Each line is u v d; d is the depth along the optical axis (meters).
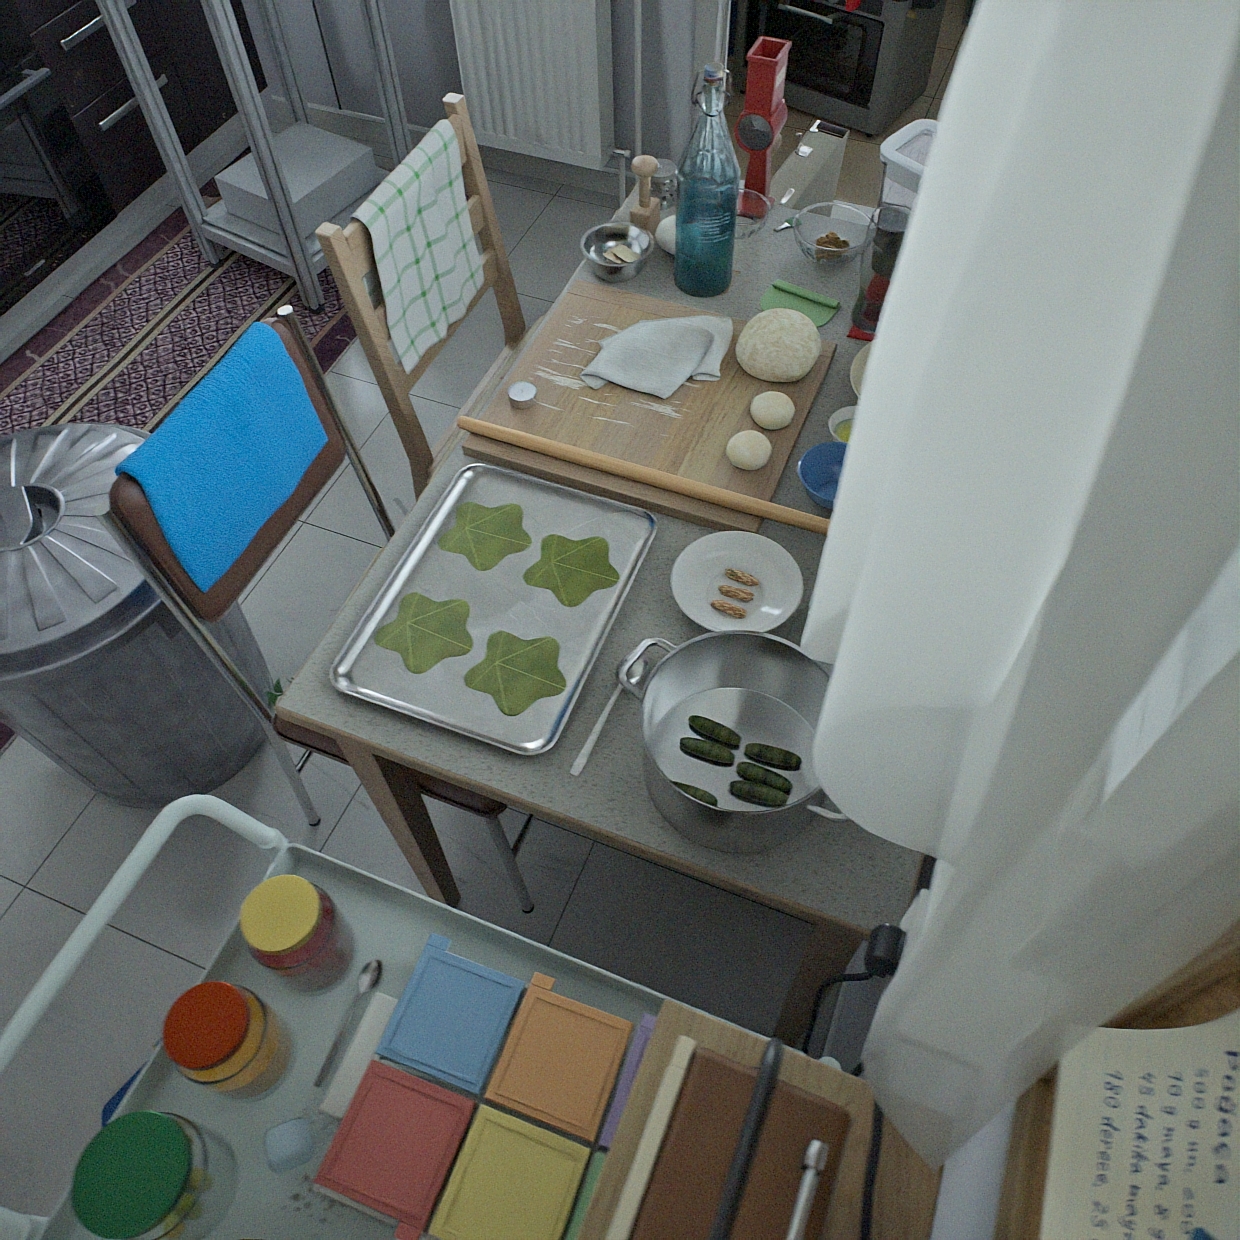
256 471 1.282
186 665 1.590
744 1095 0.482
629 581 1.164
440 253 1.594
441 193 1.580
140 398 2.459
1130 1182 0.301
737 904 1.723
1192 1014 0.312
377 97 2.994
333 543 2.195
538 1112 0.793
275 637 2.054
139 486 1.139
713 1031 0.641
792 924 1.702
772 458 1.272
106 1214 0.705
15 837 1.811
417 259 1.540
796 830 0.979
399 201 1.461
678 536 1.224
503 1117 0.791
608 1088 0.802
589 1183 0.764
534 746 1.054
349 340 2.572
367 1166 0.773
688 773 1.036
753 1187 0.460
